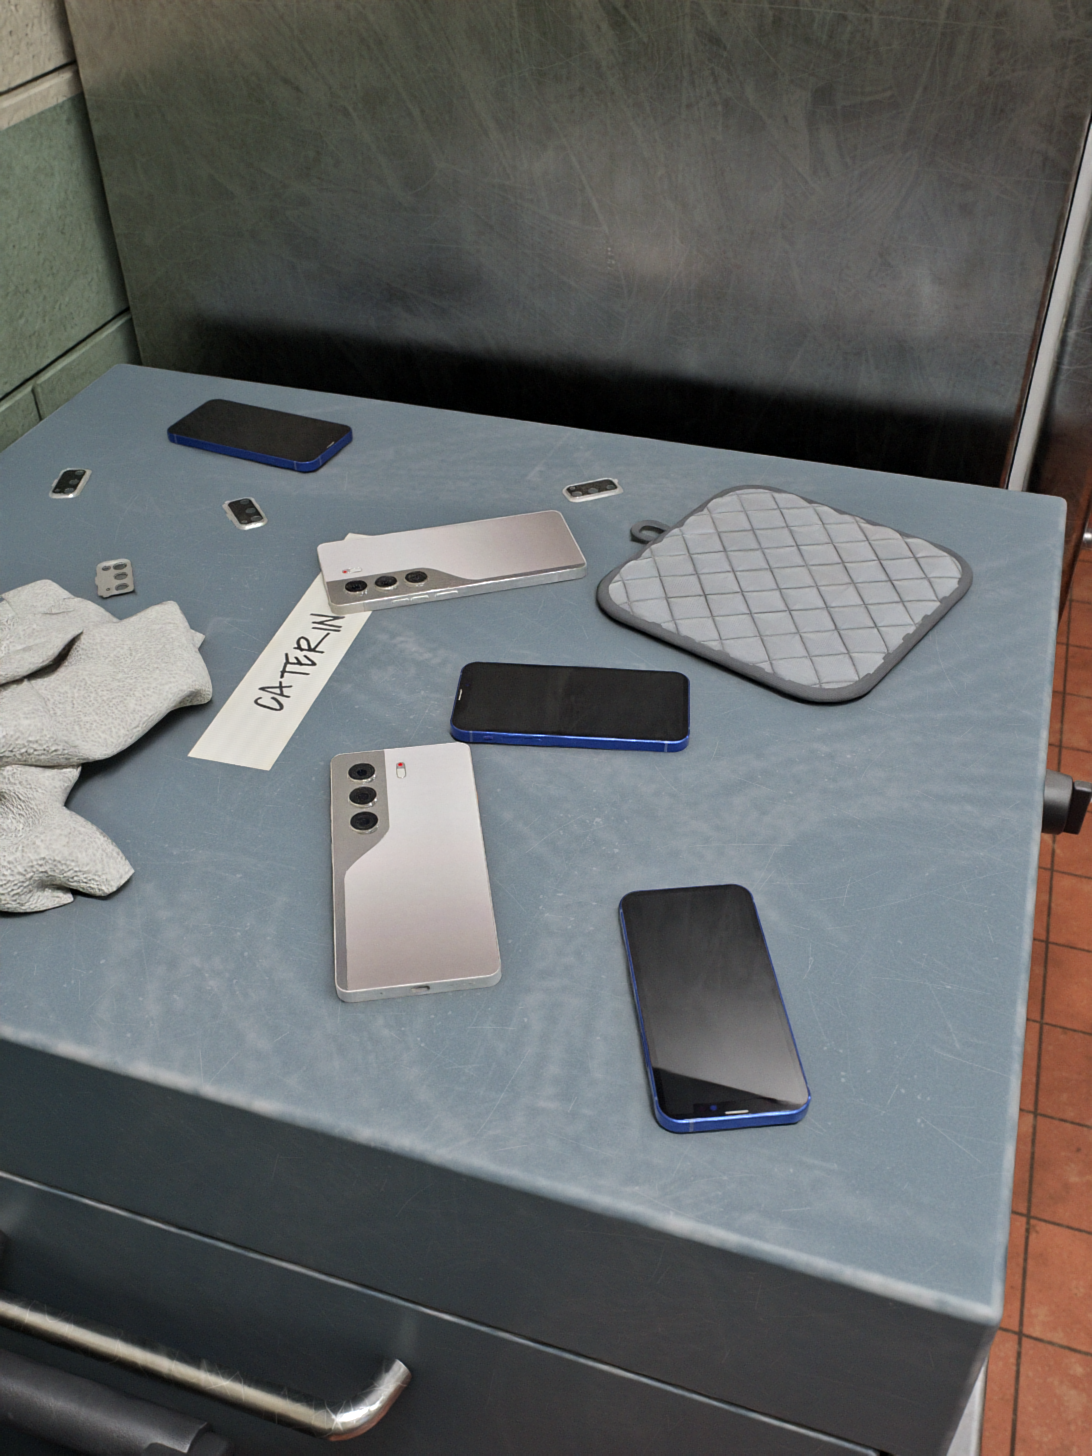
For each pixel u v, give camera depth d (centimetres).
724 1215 53.1
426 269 105.9
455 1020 60.6
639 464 98.9
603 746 74.4
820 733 75.4
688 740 74.4
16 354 109.2
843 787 72.0
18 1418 66.4
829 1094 57.3
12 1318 70.4
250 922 65.2
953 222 91.6
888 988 61.6
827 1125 56.2
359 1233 61.3
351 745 75.1
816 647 79.6
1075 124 85.7
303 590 86.9
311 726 76.5
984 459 101.1
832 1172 54.5
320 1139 57.2
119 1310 76.1
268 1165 60.1
